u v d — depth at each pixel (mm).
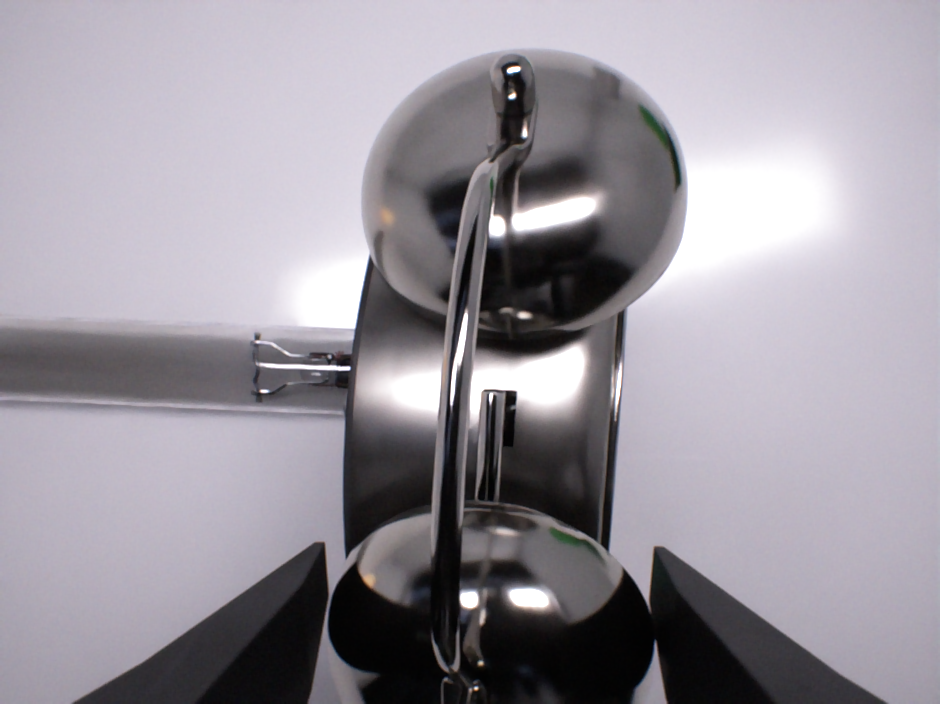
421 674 106
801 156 243
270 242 250
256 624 96
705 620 97
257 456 249
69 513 251
